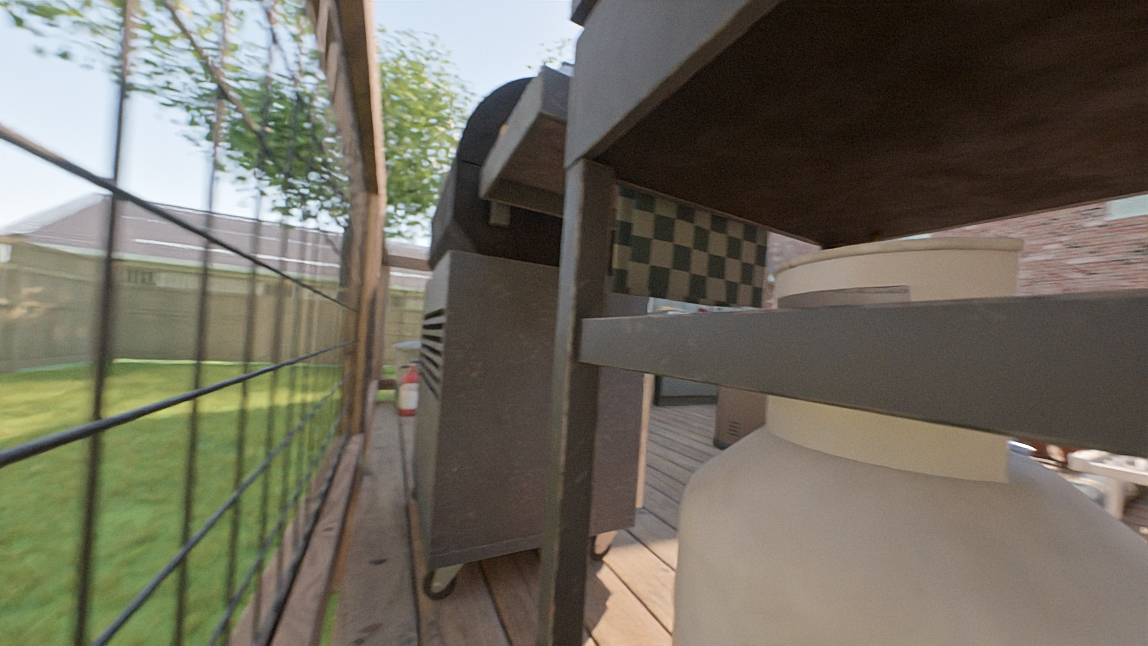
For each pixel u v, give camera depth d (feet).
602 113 1.047
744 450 1.020
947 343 0.393
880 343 0.447
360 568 2.978
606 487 3.136
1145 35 0.629
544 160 2.255
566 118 1.564
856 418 0.792
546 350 2.855
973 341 0.376
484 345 2.633
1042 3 0.586
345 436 4.025
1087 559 0.605
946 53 0.692
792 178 1.220
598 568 3.183
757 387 0.592
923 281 0.738
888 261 0.769
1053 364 0.330
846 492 0.743
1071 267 25.009
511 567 3.117
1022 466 0.767
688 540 0.929
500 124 2.651
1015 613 0.551
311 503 2.800
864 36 0.667
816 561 0.673
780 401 0.970
